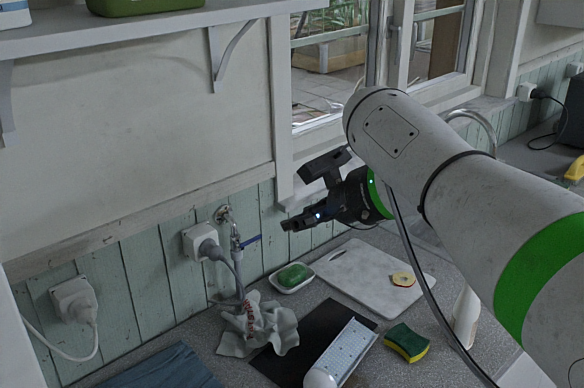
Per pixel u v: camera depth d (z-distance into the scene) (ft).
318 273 4.547
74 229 3.186
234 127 3.779
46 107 2.813
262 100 3.873
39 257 3.055
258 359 3.684
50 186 2.985
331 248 4.943
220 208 3.926
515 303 1.188
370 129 1.973
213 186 3.794
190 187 3.695
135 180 3.361
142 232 3.538
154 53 3.137
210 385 3.412
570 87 6.690
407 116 1.874
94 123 3.032
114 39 2.130
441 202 1.531
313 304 4.221
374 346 3.788
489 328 3.929
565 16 6.253
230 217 3.908
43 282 3.163
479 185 1.427
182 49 3.258
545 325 1.102
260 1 2.659
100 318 3.554
